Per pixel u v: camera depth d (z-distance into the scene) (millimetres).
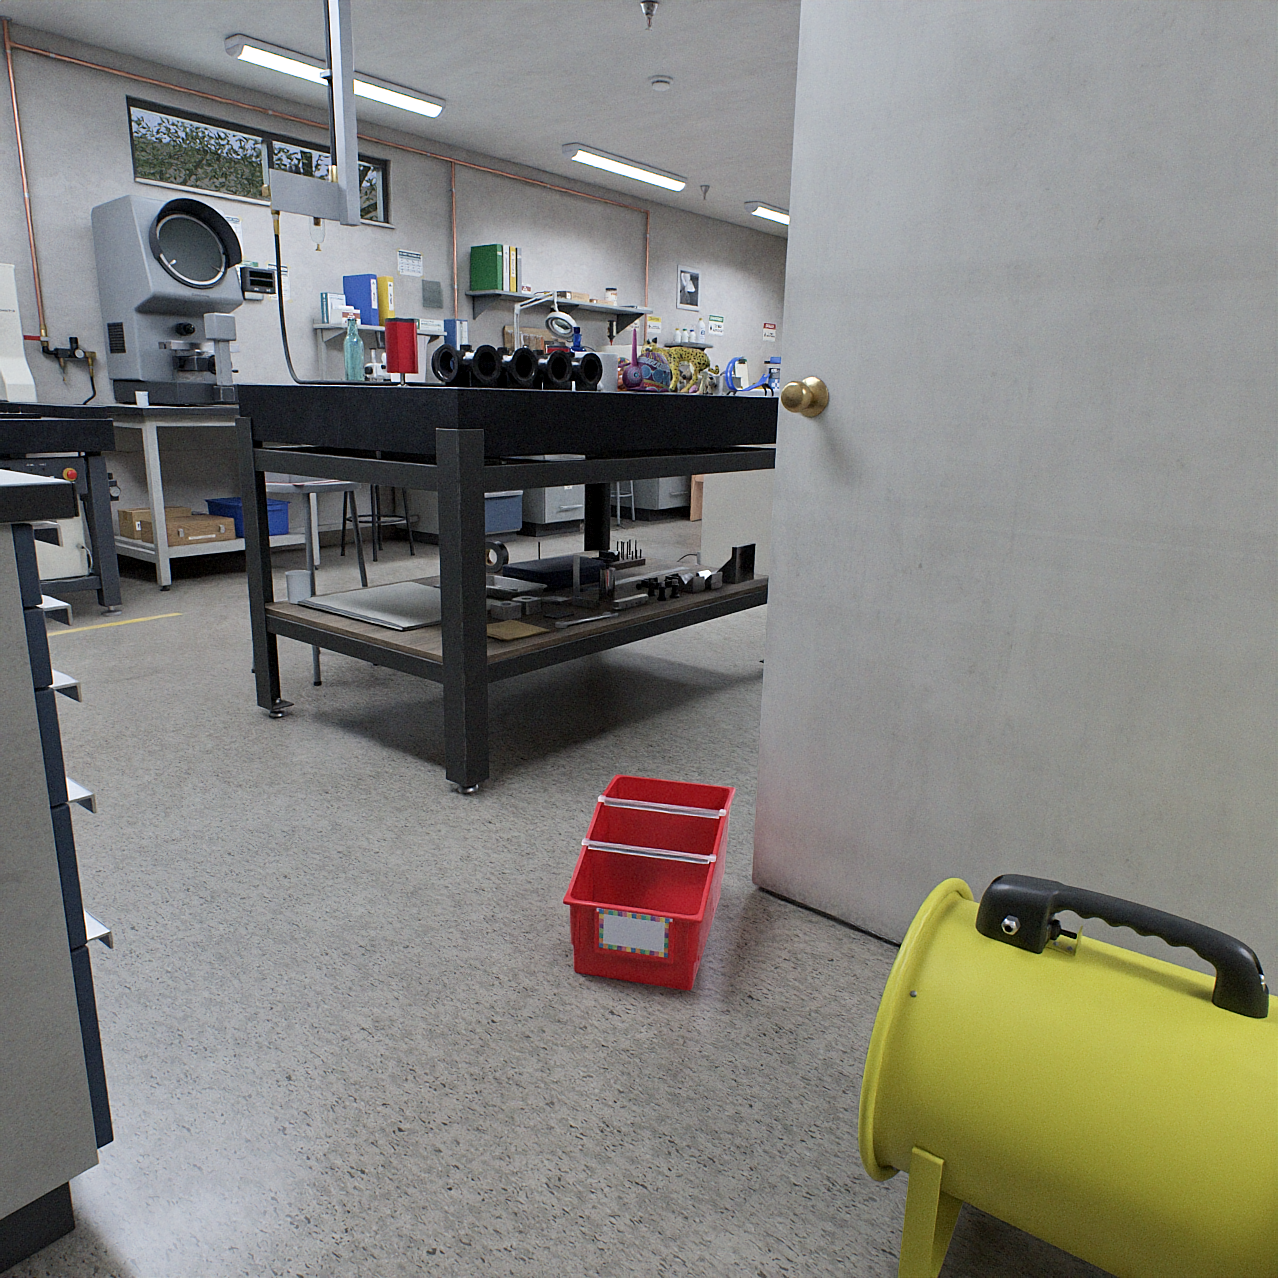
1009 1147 932
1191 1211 844
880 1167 1081
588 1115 1306
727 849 2086
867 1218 1151
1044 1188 919
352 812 2227
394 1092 1340
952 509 1516
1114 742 1416
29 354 4590
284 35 4394
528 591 2936
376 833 2124
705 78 4851
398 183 6010
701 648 3761
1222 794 1334
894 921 1715
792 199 1603
